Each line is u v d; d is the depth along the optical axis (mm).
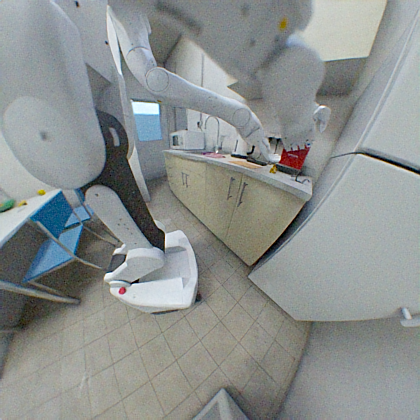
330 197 216
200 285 735
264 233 549
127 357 274
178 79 182
